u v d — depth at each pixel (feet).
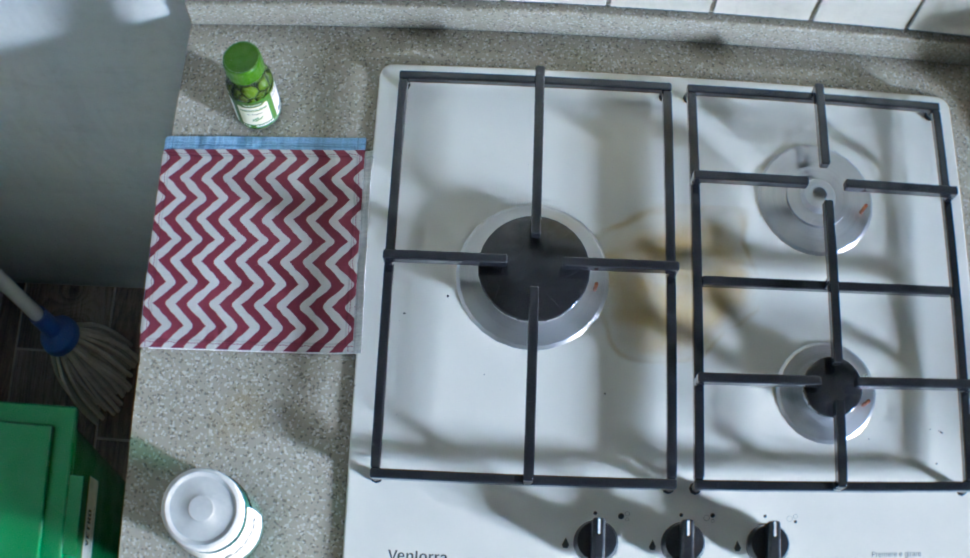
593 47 3.821
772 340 3.481
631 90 3.682
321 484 3.325
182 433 3.363
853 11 3.635
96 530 5.497
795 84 3.796
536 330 3.329
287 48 3.798
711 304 3.515
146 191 5.278
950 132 3.737
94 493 5.449
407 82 3.659
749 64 3.816
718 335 3.483
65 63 4.172
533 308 3.350
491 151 3.667
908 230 3.613
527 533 3.276
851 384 3.356
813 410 3.370
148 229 5.745
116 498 5.889
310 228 3.575
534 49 3.813
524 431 3.248
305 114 3.717
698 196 3.547
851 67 3.826
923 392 3.435
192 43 3.800
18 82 4.319
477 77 3.666
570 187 3.632
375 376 3.419
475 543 3.263
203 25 3.824
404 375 3.422
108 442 6.308
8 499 4.888
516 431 3.374
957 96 3.803
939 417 3.409
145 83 4.332
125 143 4.813
